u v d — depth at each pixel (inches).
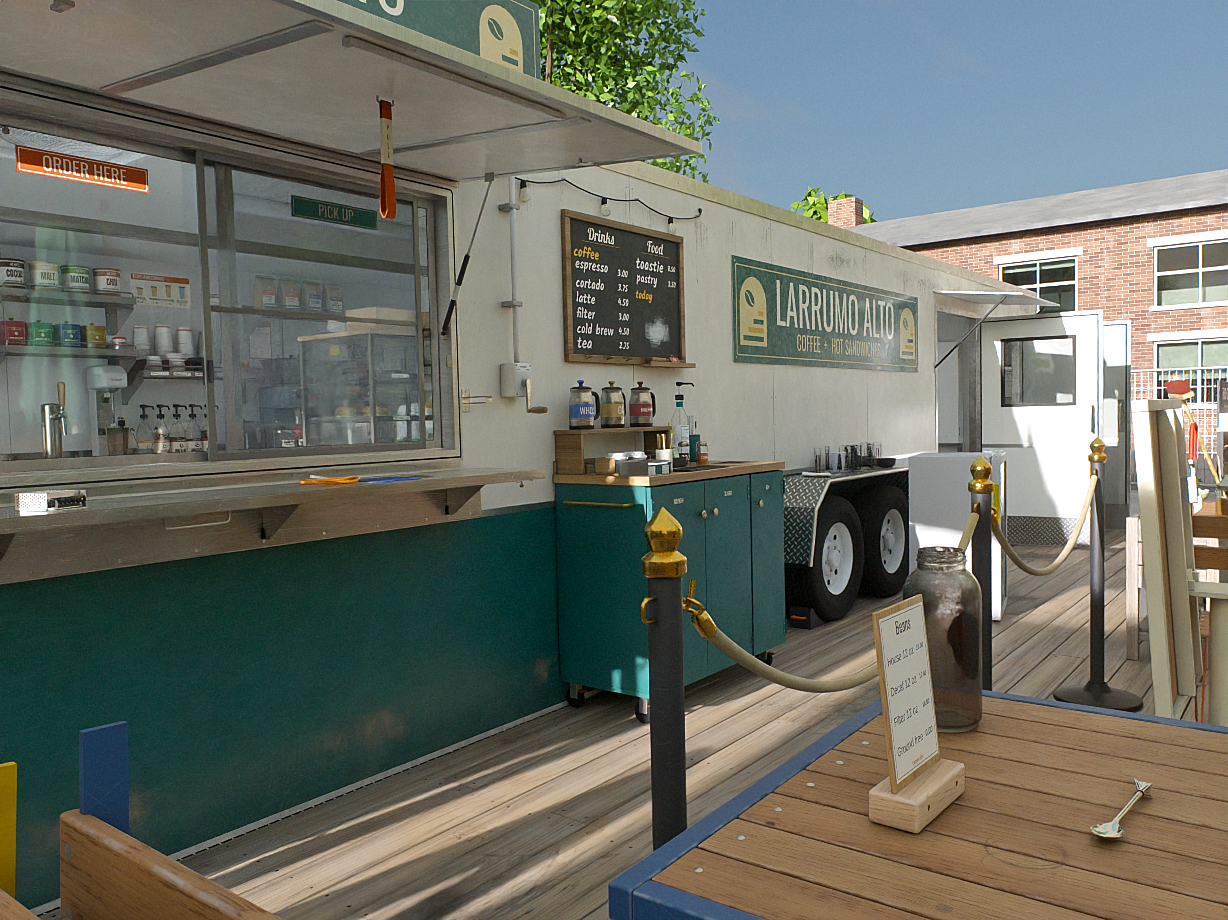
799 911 28.20
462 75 75.81
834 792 36.88
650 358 155.29
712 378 174.83
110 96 86.74
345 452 111.03
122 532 87.35
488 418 129.36
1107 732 42.85
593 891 87.06
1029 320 287.48
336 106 87.17
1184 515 89.84
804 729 129.74
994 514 95.54
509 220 132.20
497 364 130.62
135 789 92.02
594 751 123.21
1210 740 41.51
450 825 101.90
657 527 49.21
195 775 96.81
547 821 102.34
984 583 93.05
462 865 92.76
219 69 77.14
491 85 78.23
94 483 87.07
